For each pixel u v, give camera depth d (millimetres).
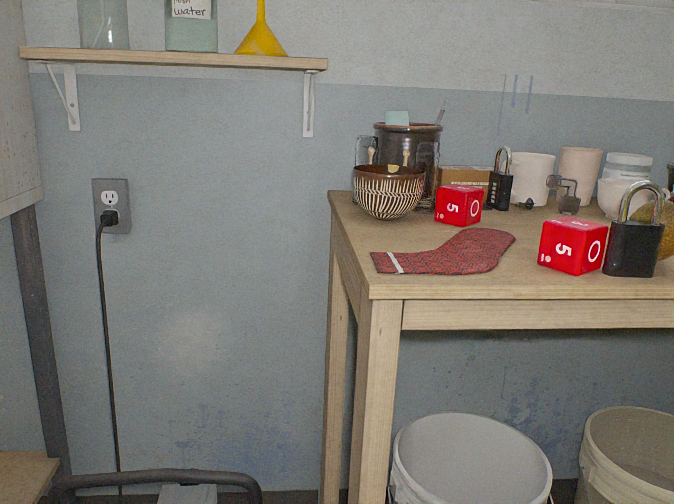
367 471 702
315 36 1040
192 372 1239
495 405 1350
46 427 1179
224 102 1062
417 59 1072
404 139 968
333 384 1177
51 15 983
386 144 986
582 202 1081
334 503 1280
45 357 1127
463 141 1133
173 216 1123
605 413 1174
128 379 1229
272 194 1129
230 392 1265
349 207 974
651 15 1088
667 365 1365
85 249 1126
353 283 788
